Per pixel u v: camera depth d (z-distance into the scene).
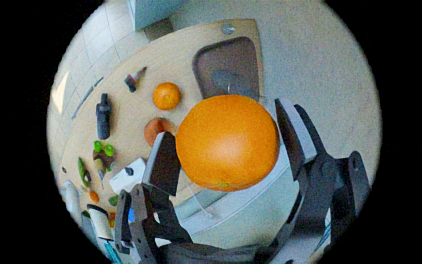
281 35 0.251
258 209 0.456
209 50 0.275
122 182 0.279
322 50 0.155
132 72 0.205
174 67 0.260
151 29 0.677
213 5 0.327
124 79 0.200
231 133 0.050
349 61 0.075
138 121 0.279
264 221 0.404
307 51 0.211
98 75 0.584
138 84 0.230
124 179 0.284
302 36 0.185
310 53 0.206
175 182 0.071
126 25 0.469
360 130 0.117
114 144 0.258
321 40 0.131
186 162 0.059
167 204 0.059
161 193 0.059
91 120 0.177
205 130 0.053
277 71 0.382
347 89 0.137
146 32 0.669
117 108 0.223
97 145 0.198
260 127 0.053
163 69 0.247
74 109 0.467
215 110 0.057
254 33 0.305
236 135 0.050
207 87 0.342
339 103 0.195
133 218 0.356
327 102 0.247
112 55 0.587
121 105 0.227
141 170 0.304
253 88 0.447
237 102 0.057
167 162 0.070
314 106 0.313
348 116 0.169
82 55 0.268
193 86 0.320
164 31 0.767
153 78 0.246
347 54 0.068
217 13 0.365
